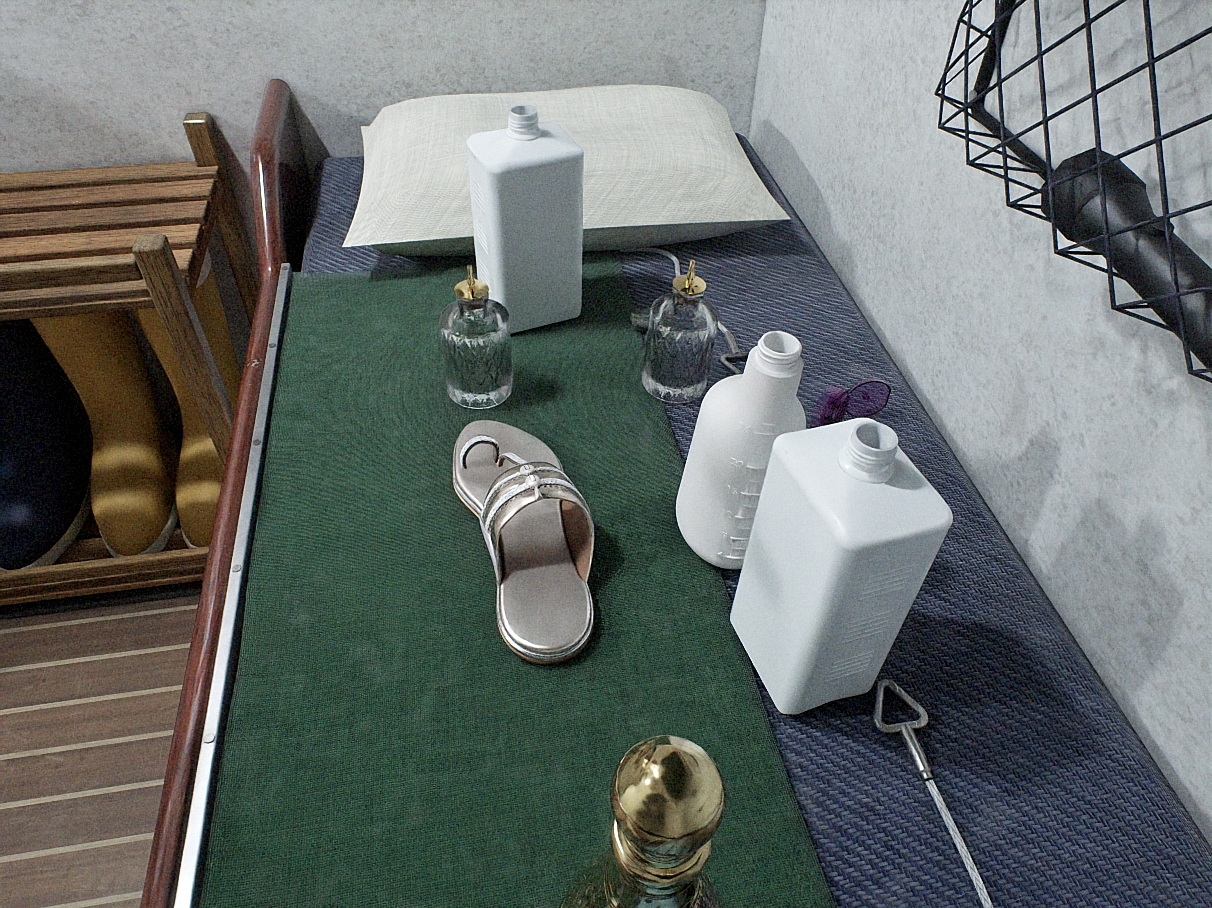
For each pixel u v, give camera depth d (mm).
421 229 909
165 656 1179
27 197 1063
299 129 1141
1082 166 514
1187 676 549
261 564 657
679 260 978
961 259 749
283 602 635
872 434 484
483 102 1023
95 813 1027
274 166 967
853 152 929
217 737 553
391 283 935
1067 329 624
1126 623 598
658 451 756
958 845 516
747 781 545
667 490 723
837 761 559
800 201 1090
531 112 769
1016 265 674
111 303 911
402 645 614
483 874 505
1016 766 557
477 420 782
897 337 878
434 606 638
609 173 918
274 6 1036
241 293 1259
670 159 937
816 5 979
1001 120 536
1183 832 527
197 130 1091
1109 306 581
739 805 534
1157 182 529
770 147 1173
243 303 1271
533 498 617
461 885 500
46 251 978
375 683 592
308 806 531
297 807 530
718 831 523
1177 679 558
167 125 1109
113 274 889
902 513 469
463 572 661
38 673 1159
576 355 851
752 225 968
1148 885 506
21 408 1209
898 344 878
